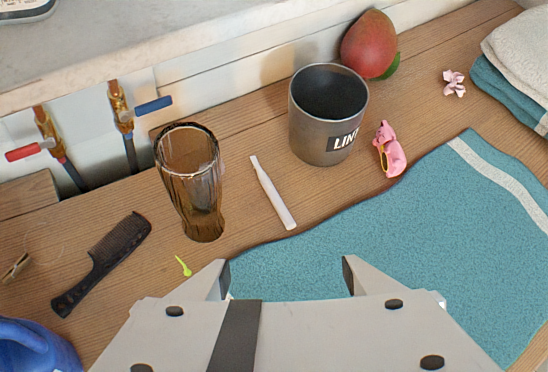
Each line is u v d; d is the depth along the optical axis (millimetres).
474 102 909
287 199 682
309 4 339
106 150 698
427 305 124
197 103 780
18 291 437
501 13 1182
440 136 828
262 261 584
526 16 983
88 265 515
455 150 797
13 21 252
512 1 1239
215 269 205
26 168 596
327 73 762
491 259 627
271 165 728
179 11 293
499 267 615
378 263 608
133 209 610
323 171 735
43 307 435
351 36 880
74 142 616
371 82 916
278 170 722
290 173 722
